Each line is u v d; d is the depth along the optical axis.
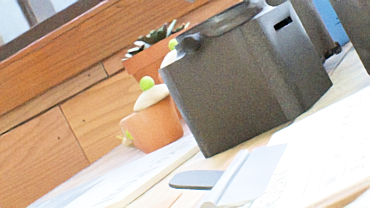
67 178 1.446
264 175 0.398
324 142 0.407
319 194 0.309
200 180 0.414
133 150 1.040
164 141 0.851
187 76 0.608
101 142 1.419
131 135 0.866
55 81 1.423
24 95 1.443
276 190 0.356
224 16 0.608
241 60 0.590
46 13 2.656
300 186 0.339
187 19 1.353
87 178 0.975
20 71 1.440
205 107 0.606
